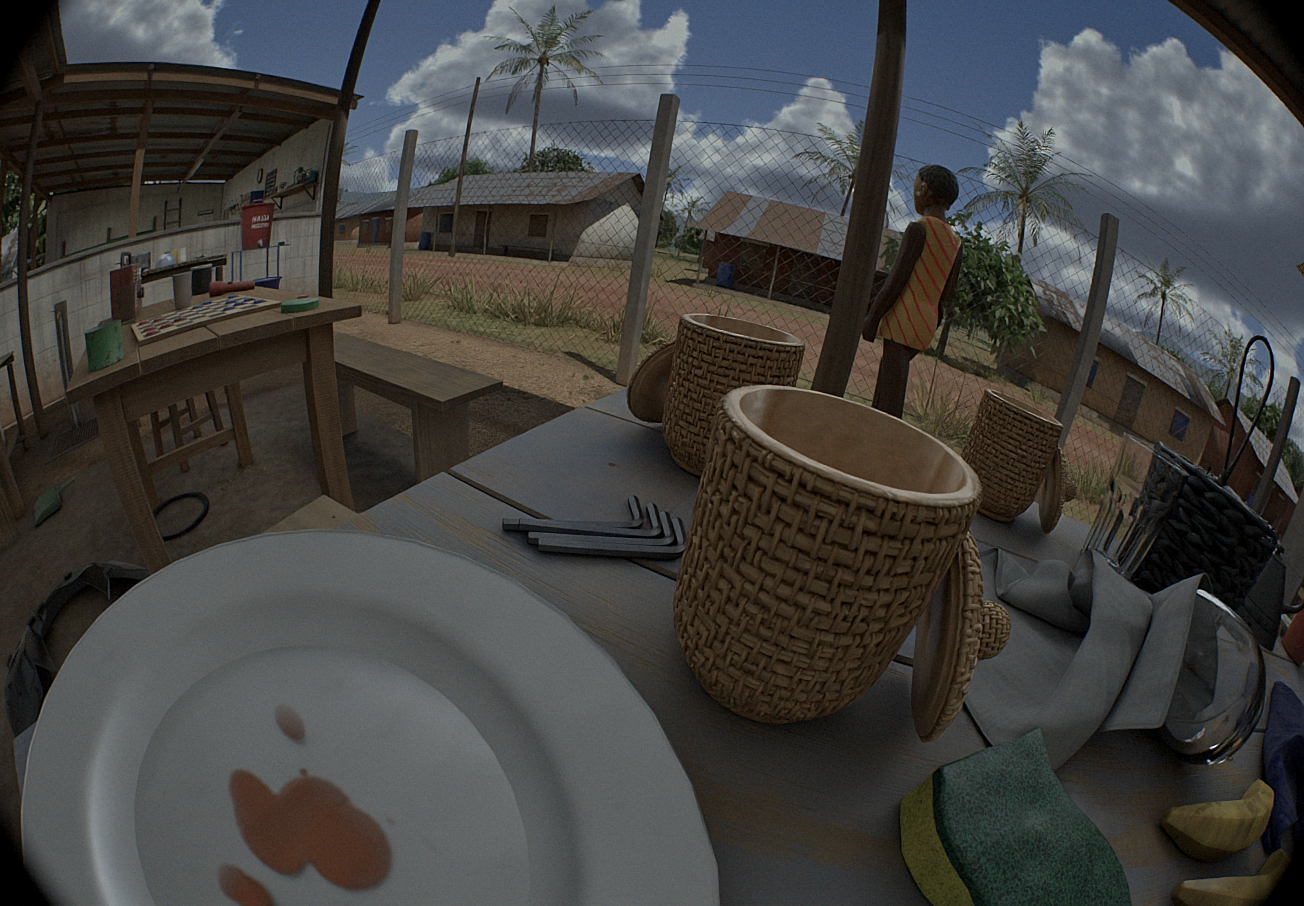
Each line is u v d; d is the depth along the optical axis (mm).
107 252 1293
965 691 102
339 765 92
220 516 1039
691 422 291
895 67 741
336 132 1616
